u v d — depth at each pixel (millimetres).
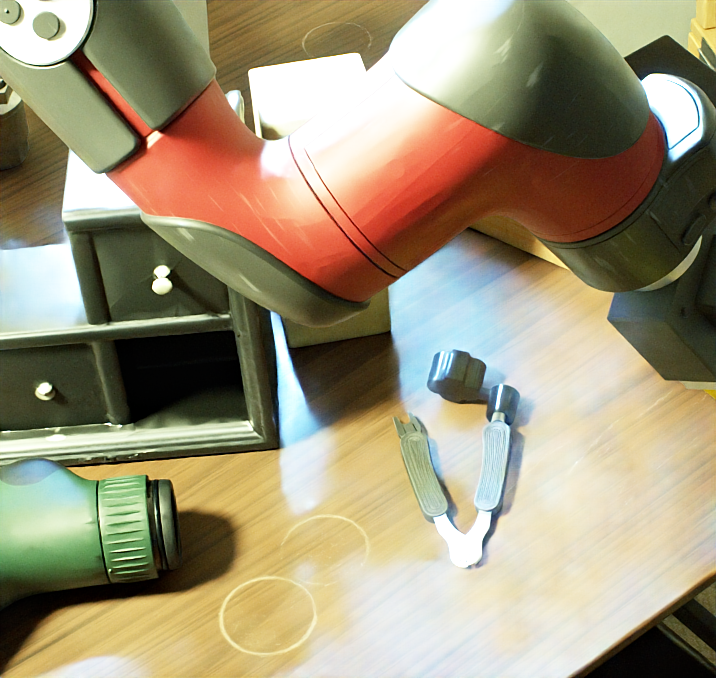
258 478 1188
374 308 1261
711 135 811
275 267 777
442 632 1087
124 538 1085
